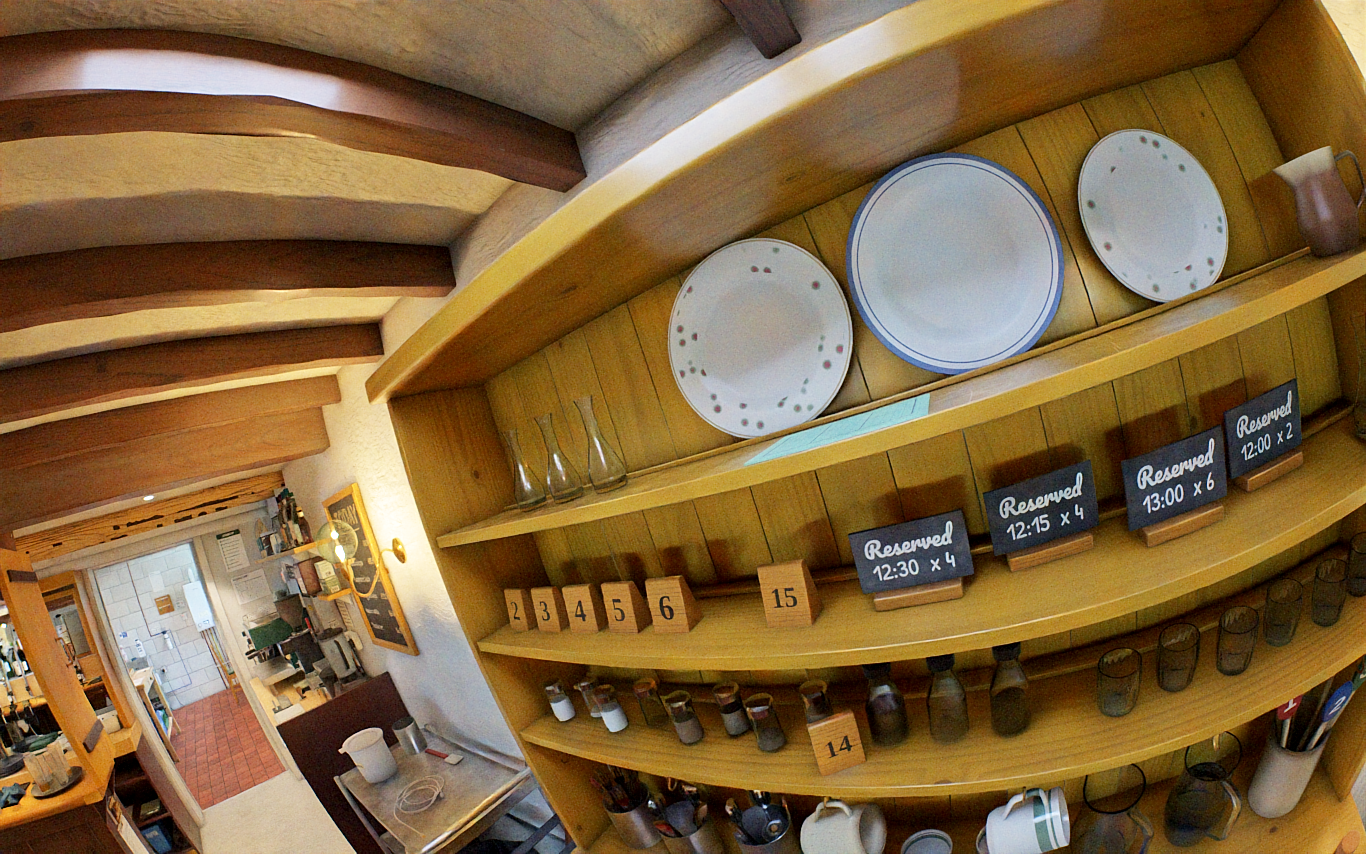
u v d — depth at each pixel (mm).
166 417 966
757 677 744
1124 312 396
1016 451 496
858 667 645
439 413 887
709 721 689
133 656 3494
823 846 445
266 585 2777
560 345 857
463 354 725
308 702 1905
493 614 850
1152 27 201
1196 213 303
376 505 1475
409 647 1511
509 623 866
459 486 879
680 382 703
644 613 671
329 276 774
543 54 568
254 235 639
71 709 601
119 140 276
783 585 532
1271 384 274
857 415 522
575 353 841
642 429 789
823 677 679
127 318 577
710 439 725
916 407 411
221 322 824
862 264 546
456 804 1093
